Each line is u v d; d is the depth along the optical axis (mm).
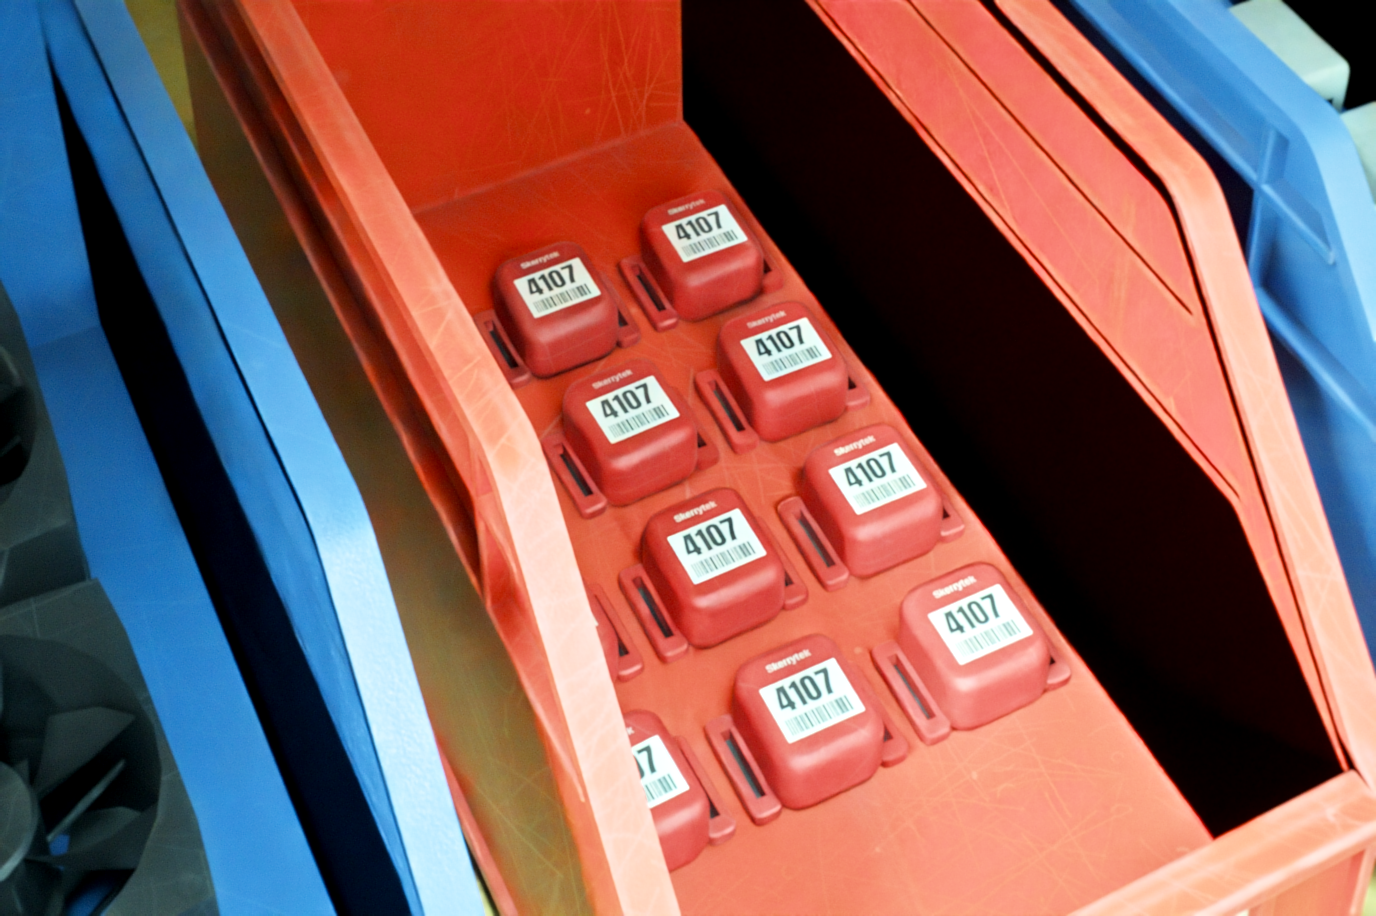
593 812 369
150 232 449
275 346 391
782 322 556
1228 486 426
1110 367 455
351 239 439
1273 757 436
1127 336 446
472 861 480
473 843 469
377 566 364
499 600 406
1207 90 463
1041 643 485
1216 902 393
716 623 498
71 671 442
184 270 420
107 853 415
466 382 384
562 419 556
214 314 400
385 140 595
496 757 437
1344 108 635
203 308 410
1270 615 424
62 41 502
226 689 499
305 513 365
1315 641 413
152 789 447
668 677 499
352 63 578
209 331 411
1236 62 443
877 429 530
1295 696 423
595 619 491
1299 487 415
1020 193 470
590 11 604
